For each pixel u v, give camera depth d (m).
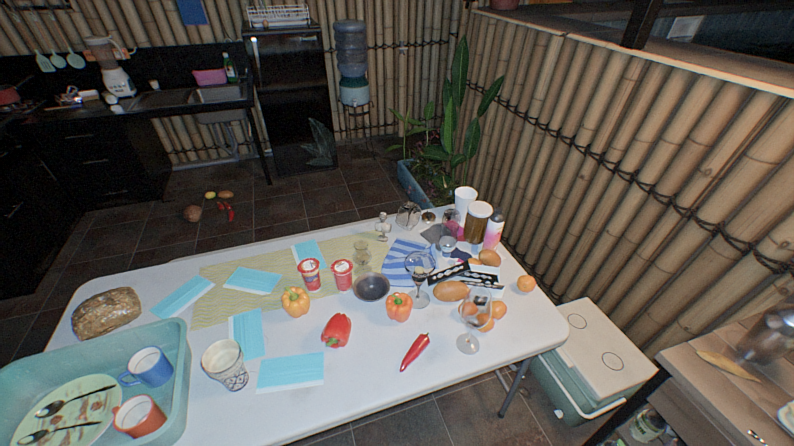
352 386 0.883
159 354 0.896
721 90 1.008
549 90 1.646
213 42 2.779
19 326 1.876
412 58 3.369
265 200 2.830
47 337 1.822
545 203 1.881
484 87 2.167
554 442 1.433
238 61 2.875
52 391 0.869
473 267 1.146
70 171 2.442
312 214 2.680
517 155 1.989
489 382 1.633
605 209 1.490
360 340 0.988
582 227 1.657
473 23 2.135
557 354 1.427
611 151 1.395
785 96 0.896
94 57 2.535
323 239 1.336
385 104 3.600
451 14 3.265
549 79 1.659
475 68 2.226
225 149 3.033
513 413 1.523
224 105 2.479
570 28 1.592
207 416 0.826
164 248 2.371
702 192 1.122
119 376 0.824
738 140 0.997
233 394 0.867
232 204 2.785
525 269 2.153
